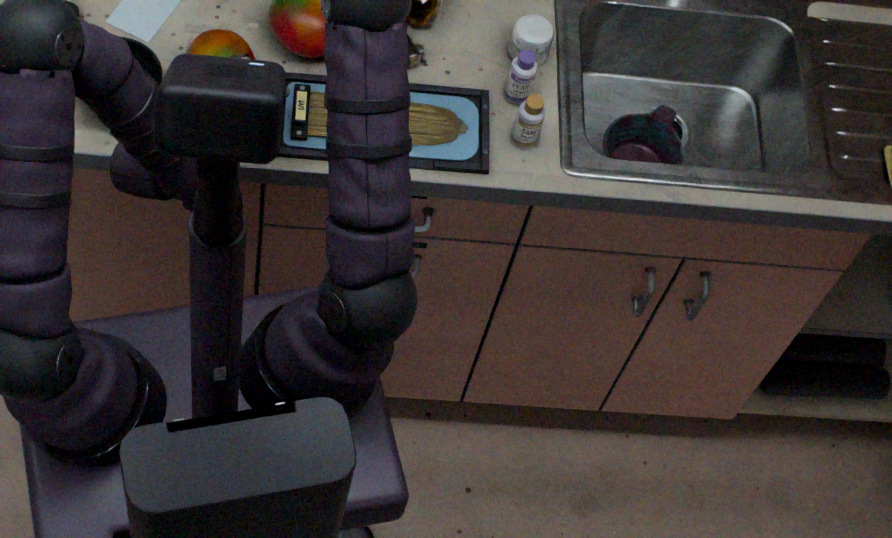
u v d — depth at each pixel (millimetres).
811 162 2300
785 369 2952
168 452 1490
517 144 2233
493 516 2909
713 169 2268
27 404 1708
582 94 2306
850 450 3083
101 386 1727
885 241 2801
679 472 3008
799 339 2992
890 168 2308
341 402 1840
